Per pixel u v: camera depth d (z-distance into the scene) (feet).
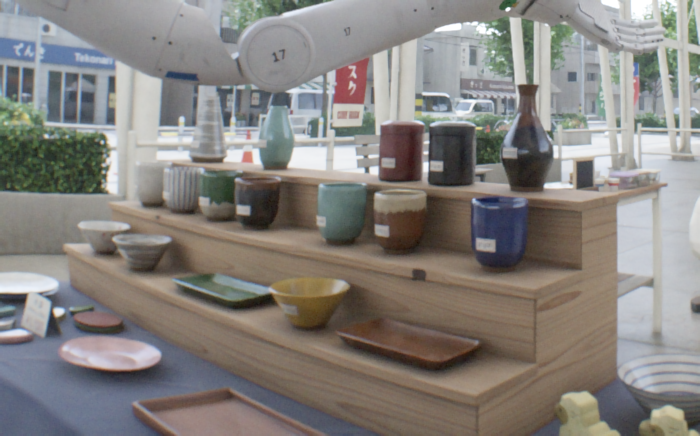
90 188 15.383
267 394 2.783
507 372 2.471
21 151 13.898
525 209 2.898
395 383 2.463
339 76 22.278
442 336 2.741
